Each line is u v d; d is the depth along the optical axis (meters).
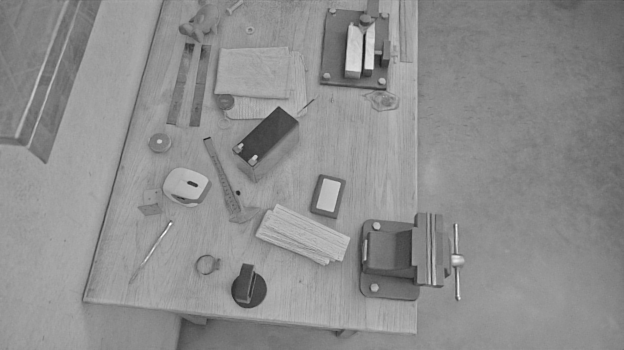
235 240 1.032
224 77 1.175
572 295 1.884
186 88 1.177
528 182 2.068
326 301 0.987
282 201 1.069
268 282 0.999
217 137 1.127
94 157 0.978
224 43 1.233
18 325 0.770
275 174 1.094
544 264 1.929
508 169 2.089
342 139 1.134
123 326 1.222
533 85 2.263
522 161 2.106
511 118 2.190
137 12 1.126
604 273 1.921
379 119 1.158
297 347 1.782
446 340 1.806
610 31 2.401
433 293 1.873
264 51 1.216
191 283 0.994
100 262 1.006
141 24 1.157
